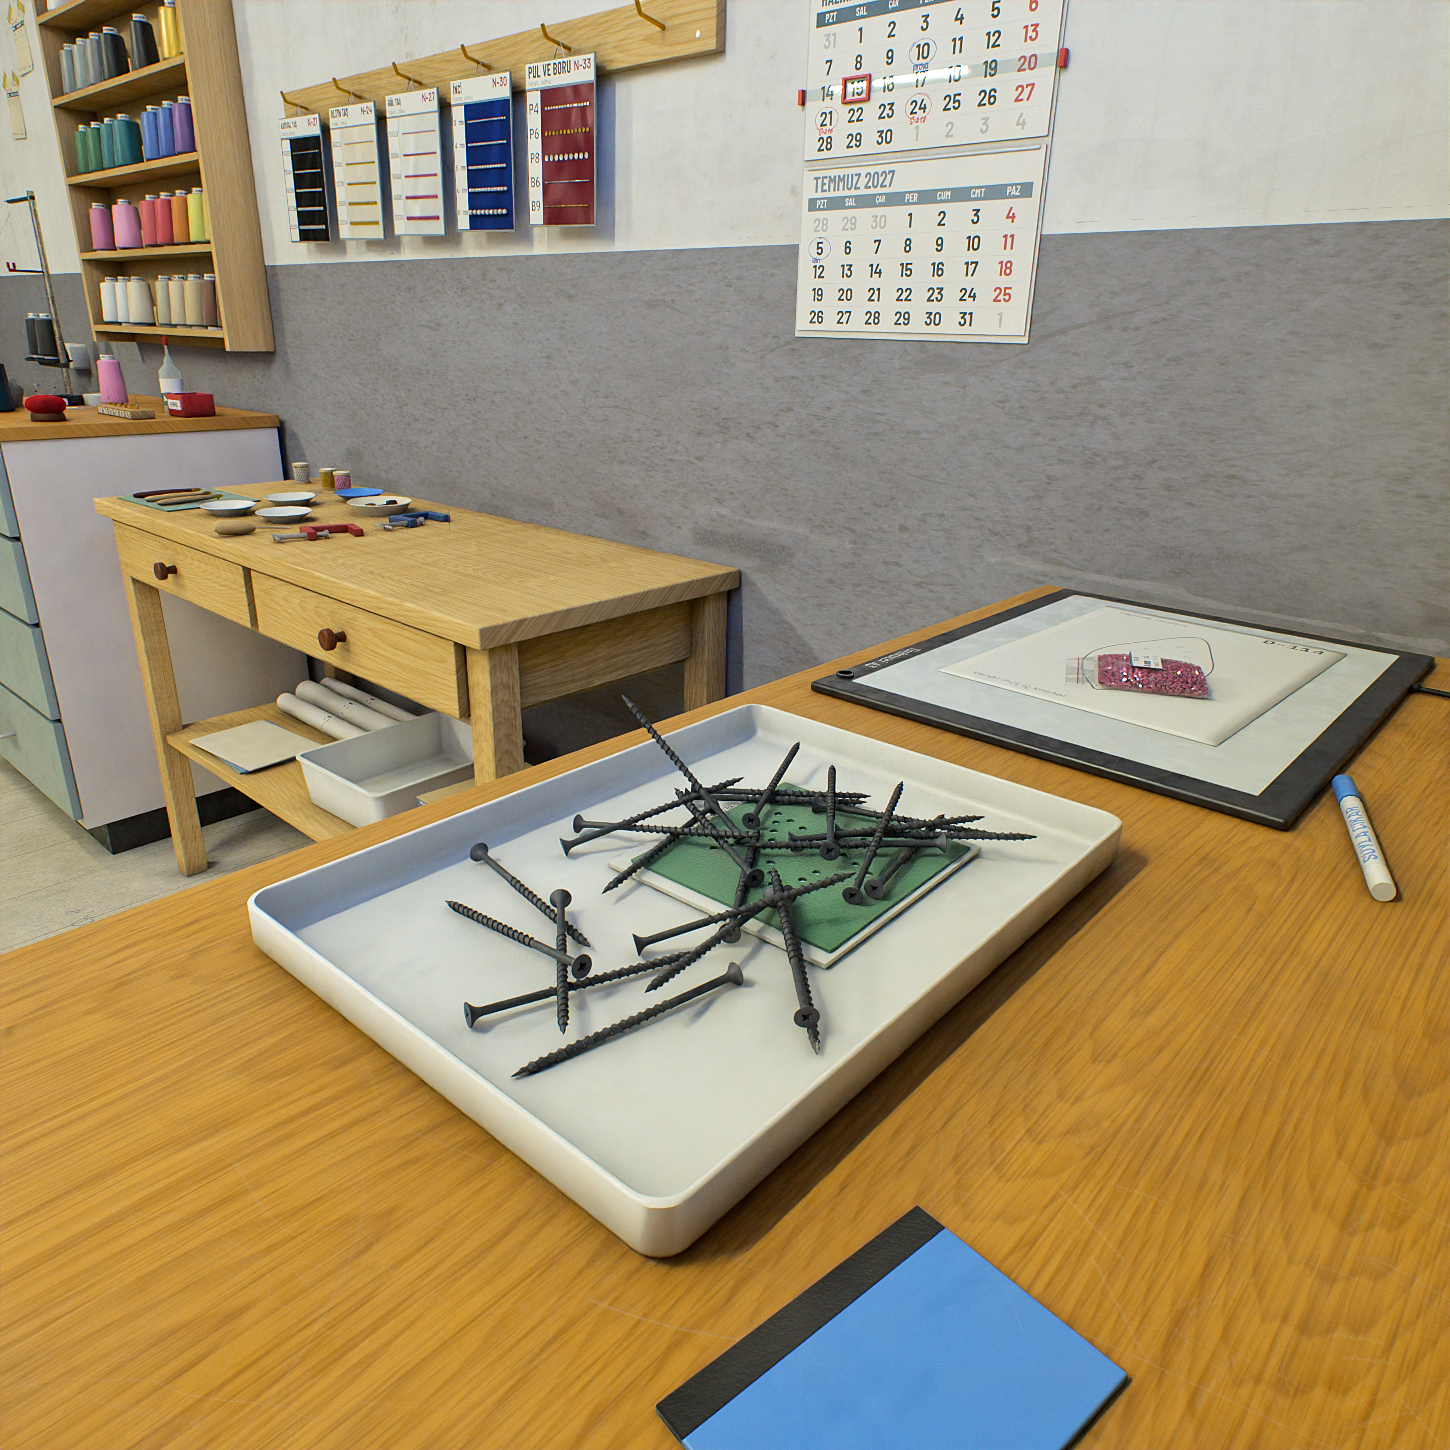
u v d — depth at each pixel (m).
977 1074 0.376
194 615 2.225
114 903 2.054
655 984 0.384
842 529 1.339
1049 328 1.095
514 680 1.235
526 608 1.240
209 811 2.371
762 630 1.477
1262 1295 0.292
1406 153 0.860
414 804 1.664
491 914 0.464
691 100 1.329
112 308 2.564
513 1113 0.322
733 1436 0.249
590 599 1.287
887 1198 0.321
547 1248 0.301
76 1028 0.389
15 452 1.911
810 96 1.209
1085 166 1.030
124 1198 0.315
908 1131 0.348
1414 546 0.925
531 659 1.283
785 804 0.566
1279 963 0.447
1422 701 0.778
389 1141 0.339
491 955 0.434
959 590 1.246
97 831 2.272
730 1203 0.309
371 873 0.479
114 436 2.025
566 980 0.401
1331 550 0.970
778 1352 0.269
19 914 2.009
